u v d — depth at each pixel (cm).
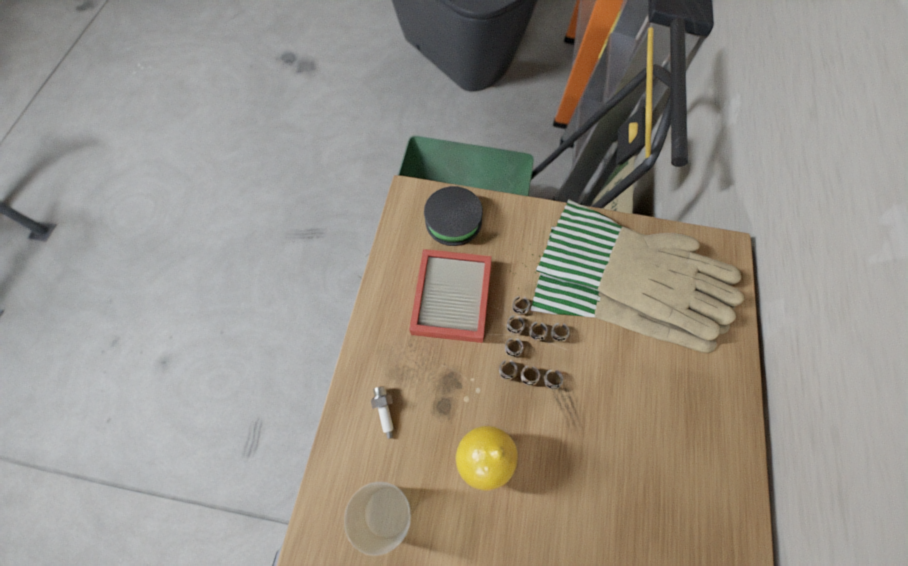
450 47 164.0
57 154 167.8
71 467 125.2
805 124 56.2
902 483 35.5
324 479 49.0
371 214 160.0
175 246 153.5
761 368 56.8
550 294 57.5
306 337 141.8
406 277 58.8
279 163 168.0
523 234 61.7
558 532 47.4
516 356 54.9
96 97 179.2
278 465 126.8
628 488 49.3
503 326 56.4
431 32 167.7
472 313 55.7
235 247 153.8
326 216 159.4
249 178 165.1
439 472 49.5
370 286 58.2
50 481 123.6
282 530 120.3
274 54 190.5
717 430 51.9
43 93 179.6
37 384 134.1
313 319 144.2
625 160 83.5
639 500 48.8
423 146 124.4
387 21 199.9
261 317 144.1
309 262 152.1
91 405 132.0
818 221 50.9
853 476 40.3
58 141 170.2
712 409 52.8
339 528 47.1
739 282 59.5
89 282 147.5
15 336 139.8
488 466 42.9
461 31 150.7
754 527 47.9
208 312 144.3
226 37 194.1
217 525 120.4
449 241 60.3
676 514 48.3
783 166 59.5
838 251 47.1
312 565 45.8
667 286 56.2
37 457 126.0
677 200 96.0
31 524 119.2
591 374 54.2
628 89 87.3
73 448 127.2
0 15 198.0
